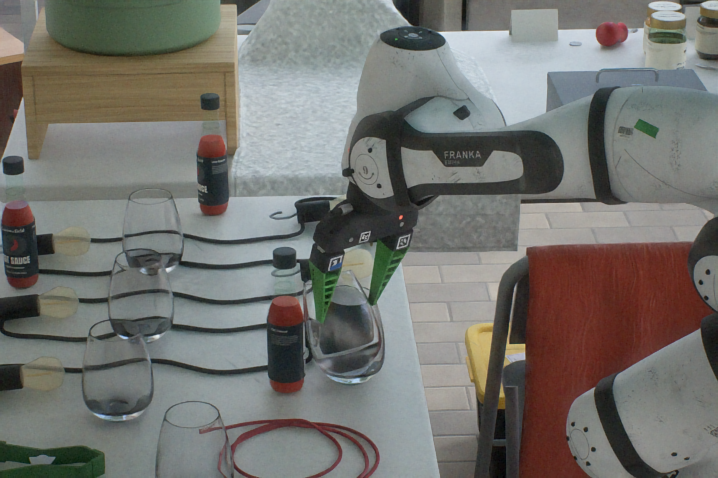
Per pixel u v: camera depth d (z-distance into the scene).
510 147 1.725
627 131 1.671
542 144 1.707
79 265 2.588
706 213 4.638
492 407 2.655
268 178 2.879
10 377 2.229
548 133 1.713
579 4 5.023
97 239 2.658
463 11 5.141
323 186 2.883
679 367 1.805
